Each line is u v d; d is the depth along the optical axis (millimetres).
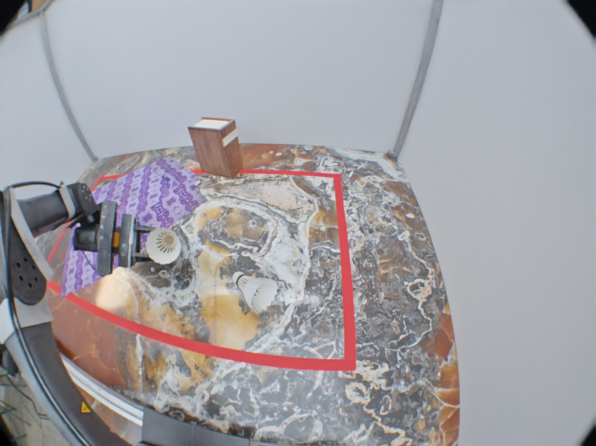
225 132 467
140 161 662
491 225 264
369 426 238
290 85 523
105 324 311
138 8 255
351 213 506
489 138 251
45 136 384
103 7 192
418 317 351
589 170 64
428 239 463
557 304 112
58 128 443
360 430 235
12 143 216
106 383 237
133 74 440
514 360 158
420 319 349
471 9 158
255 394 275
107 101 497
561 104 81
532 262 170
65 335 268
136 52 379
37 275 100
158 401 244
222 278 399
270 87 530
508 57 142
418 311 359
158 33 348
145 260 366
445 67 327
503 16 97
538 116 131
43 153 398
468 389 230
